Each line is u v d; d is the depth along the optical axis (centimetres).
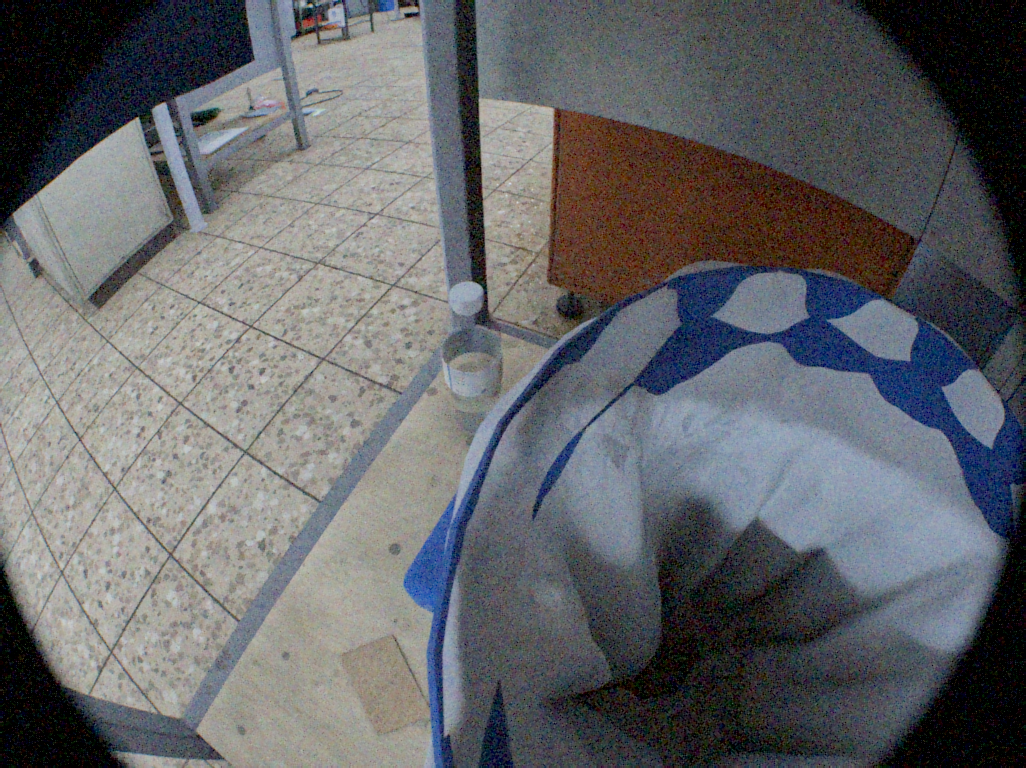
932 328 16.6
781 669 27.2
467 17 37.0
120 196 102.8
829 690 21.6
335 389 88.7
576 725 28.4
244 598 62.7
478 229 58.7
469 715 9.7
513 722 12.2
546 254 113.4
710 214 66.3
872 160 34.2
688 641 39.7
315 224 127.3
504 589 13.1
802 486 25.0
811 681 24.1
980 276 32.6
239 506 72.9
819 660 22.6
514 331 70.1
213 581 64.0
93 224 97.0
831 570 24.3
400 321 99.7
